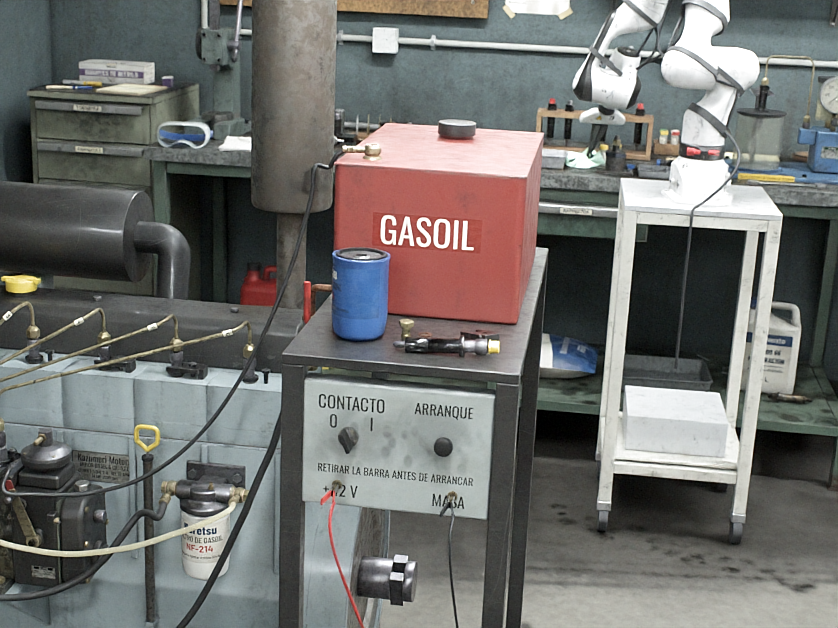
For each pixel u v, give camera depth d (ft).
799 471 12.909
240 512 6.950
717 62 10.575
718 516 11.800
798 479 12.711
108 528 7.100
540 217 12.184
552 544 11.106
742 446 10.993
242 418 6.828
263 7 7.178
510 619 8.337
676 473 11.142
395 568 7.402
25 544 6.644
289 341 6.991
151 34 14.461
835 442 12.426
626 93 11.547
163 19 14.393
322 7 7.190
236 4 14.099
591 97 11.604
